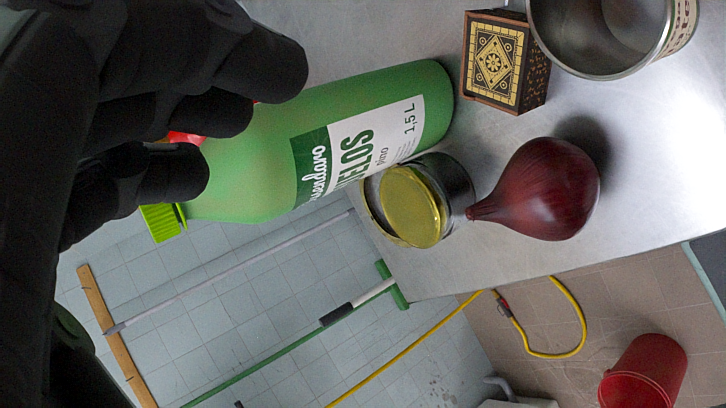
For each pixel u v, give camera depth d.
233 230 1.661
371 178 0.506
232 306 1.565
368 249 1.895
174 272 1.507
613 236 0.261
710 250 0.668
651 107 0.202
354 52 0.424
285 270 1.703
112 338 1.318
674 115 0.191
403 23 0.346
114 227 1.276
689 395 1.028
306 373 1.602
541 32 0.155
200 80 0.058
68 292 1.298
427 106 0.316
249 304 1.596
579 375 1.473
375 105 0.285
